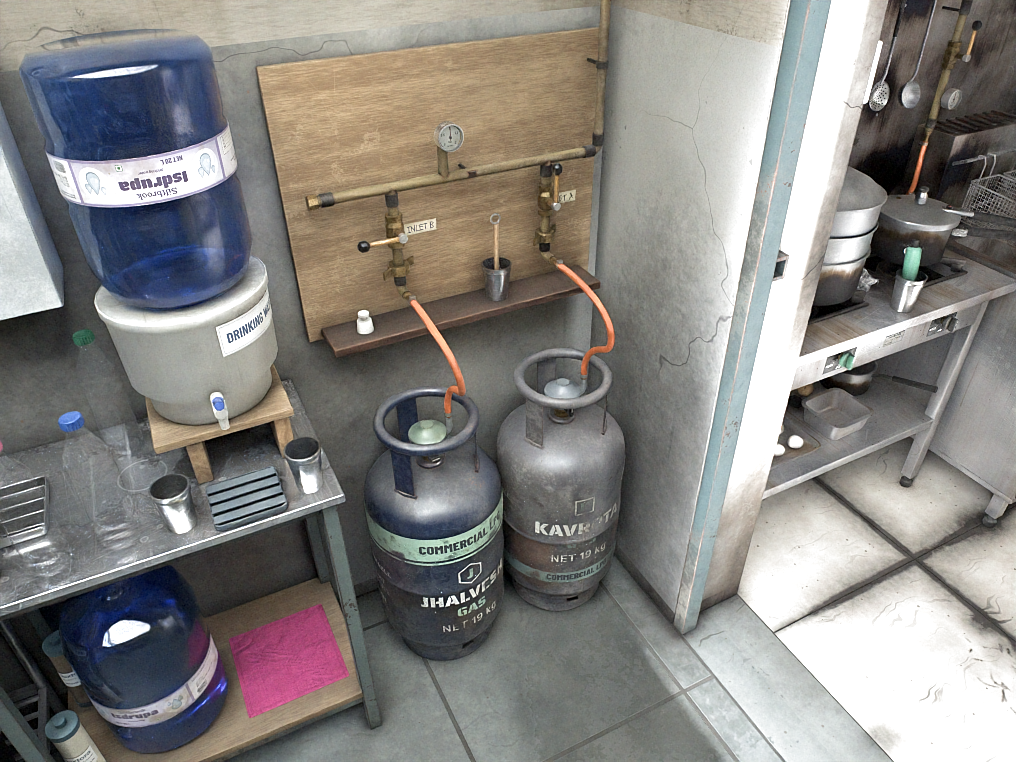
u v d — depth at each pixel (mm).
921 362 2397
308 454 1385
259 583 1971
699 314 1585
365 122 1442
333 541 1440
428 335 1799
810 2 1129
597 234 1869
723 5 1283
